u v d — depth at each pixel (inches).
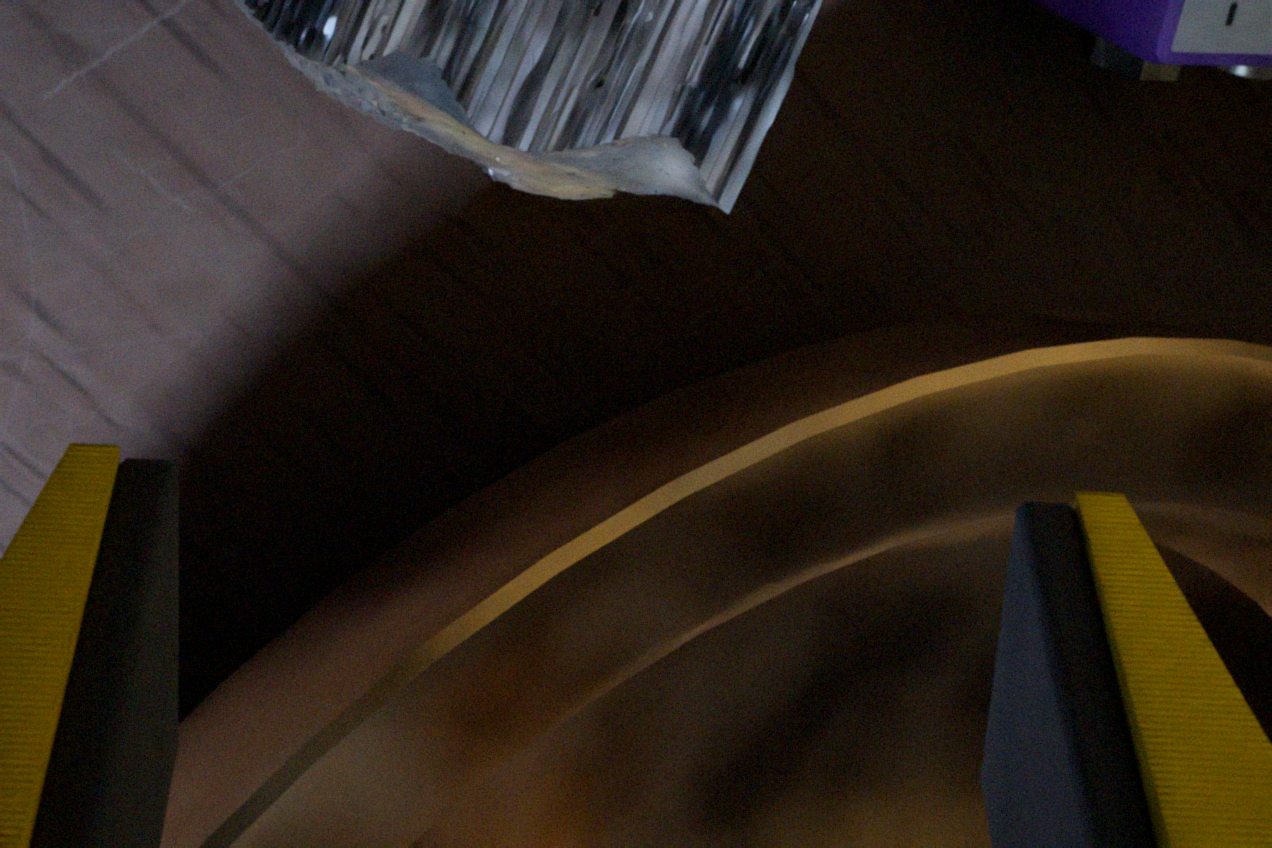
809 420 9.48
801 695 10.90
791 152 10.84
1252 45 10.79
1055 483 10.12
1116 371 10.07
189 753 9.20
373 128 9.86
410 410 10.39
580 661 9.29
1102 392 10.06
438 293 10.26
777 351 11.18
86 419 9.71
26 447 9.64
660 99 8.03
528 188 9.14
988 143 11.34
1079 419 10.05
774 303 11.08
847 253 11.18
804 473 9.48
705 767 10.79
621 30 7.95
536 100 7.94
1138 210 11.90
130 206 9.50
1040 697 4.40
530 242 10.38
